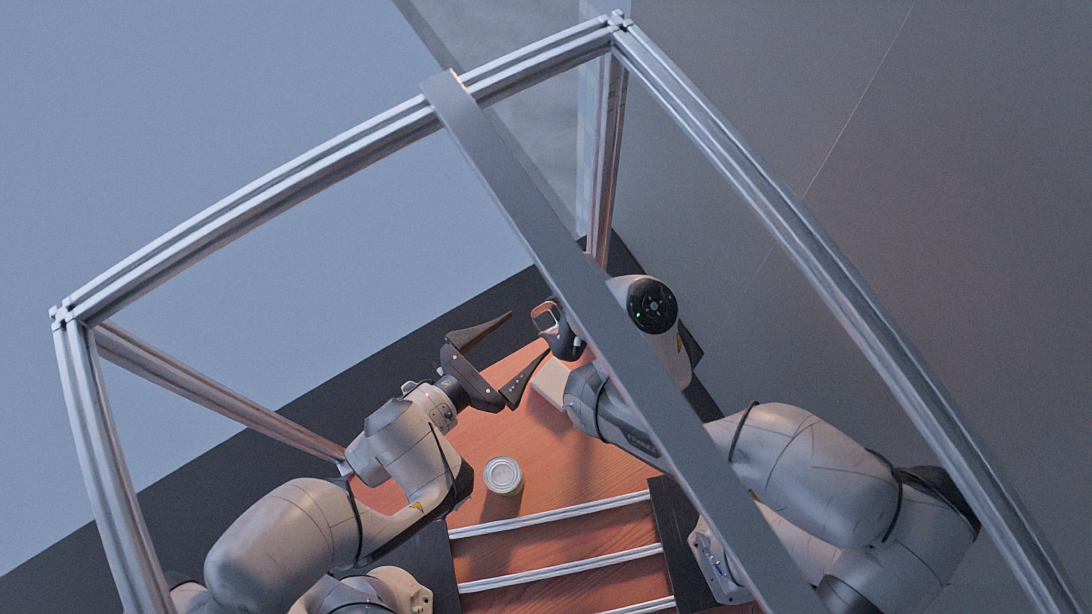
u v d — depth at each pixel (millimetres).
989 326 855
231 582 508
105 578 1986
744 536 403
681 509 1212
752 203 544
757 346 1679
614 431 719
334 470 2159
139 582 406
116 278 514
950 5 641
